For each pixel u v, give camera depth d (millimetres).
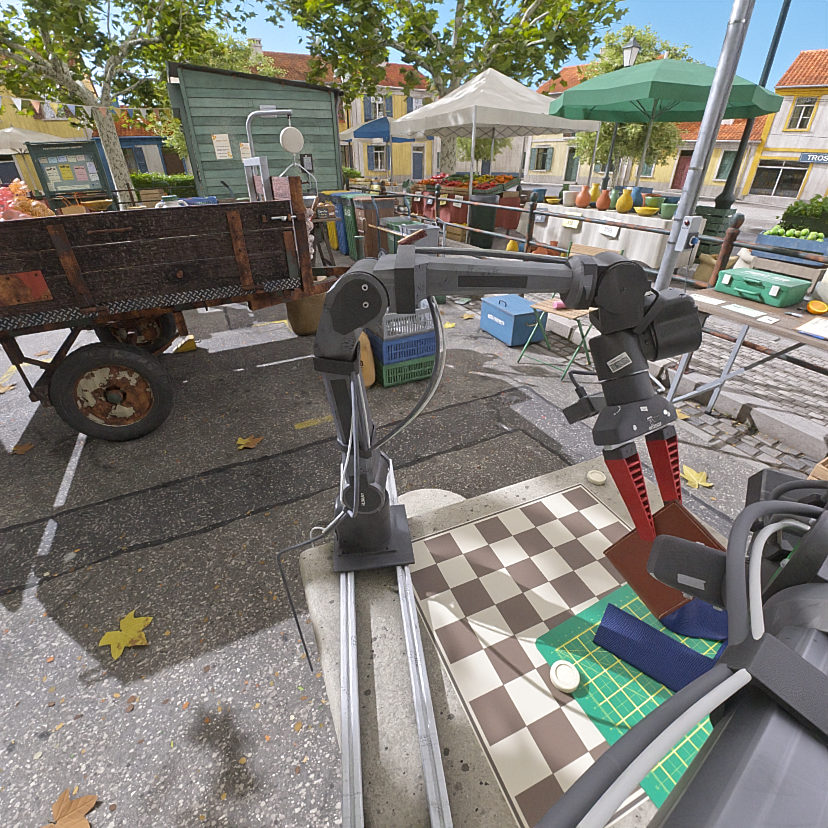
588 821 68
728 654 109
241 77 6210
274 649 1238
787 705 94
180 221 1679
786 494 259
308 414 2411
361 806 380
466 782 411
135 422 2155
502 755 430
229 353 3193
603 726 450
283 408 2471
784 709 96
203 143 6212
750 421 2280
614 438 420
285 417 2384
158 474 1946
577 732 447
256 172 3027
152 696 1114
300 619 1323
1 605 1339
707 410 2384
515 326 3148
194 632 1280
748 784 81
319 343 458
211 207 1706
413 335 2579
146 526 1662
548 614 572
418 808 393
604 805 71
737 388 2434
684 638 534
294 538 1615
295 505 1771
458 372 2880
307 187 7204
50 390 1891
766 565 233
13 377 2869
